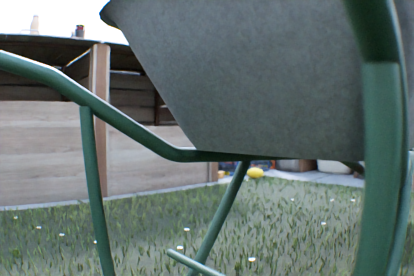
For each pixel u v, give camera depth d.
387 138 0.143
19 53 1.589
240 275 0.729
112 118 0.513
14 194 1.291
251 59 0.350
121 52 1.735
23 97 1.898
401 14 0.223
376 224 0.149
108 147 1.598
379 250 0.148
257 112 0.386
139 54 0.511
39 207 1.309
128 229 1.094
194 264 0.536
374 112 0.146
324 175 2.254
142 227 1.123
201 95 0.447
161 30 0.435
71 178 1.487
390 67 0.138
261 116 0.385
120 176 1.666
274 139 0.388
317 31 0.274
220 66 0.391
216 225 0.646
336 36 0.263
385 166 0.145
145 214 1.234
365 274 0.153
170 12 0.402
